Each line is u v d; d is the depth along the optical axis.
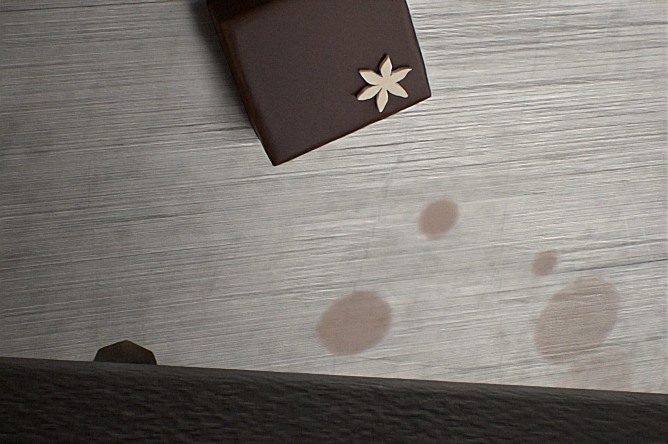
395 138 0.307
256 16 0.272
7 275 0.296
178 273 0.308
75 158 0.288
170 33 0.280
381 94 0.287
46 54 0.275
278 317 0.321
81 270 0.301
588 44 0.309
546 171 0.323
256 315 0.319
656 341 0.359
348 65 0.282
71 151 0.287
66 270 0.300
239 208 0.304
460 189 0.318
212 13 0.275
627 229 0.338
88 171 0.290
